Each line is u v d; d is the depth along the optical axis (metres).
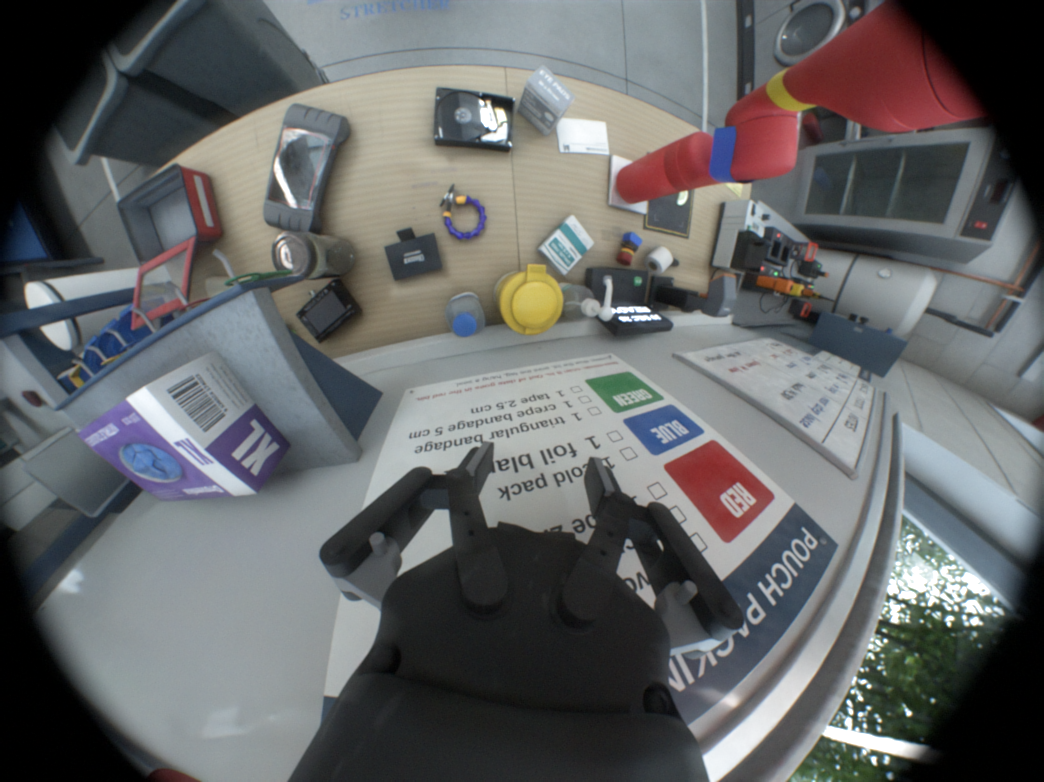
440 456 0.199
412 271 0.351
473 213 0.333
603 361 0.355
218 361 0.090
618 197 0.352
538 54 0.452
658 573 0.059
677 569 0.051
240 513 0.119
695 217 0.413
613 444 0.197
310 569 0.098
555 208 0.359
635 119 0.257
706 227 0.434
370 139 0.203
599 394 0.272
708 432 0.192
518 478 0.174
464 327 0.296
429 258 0.347
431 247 0.337
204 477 0.080
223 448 0.086
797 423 0.169
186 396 0.063
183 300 0.078
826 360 0.371
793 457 0.141
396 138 0.216
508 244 0.384
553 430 0.222
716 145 0.137
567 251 0.393
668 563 0.056
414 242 0.323
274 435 0.138
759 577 0.074
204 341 0.081
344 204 0.253
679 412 0.226
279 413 0.137
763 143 0.094
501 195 0.324
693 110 0.654
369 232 0.298
